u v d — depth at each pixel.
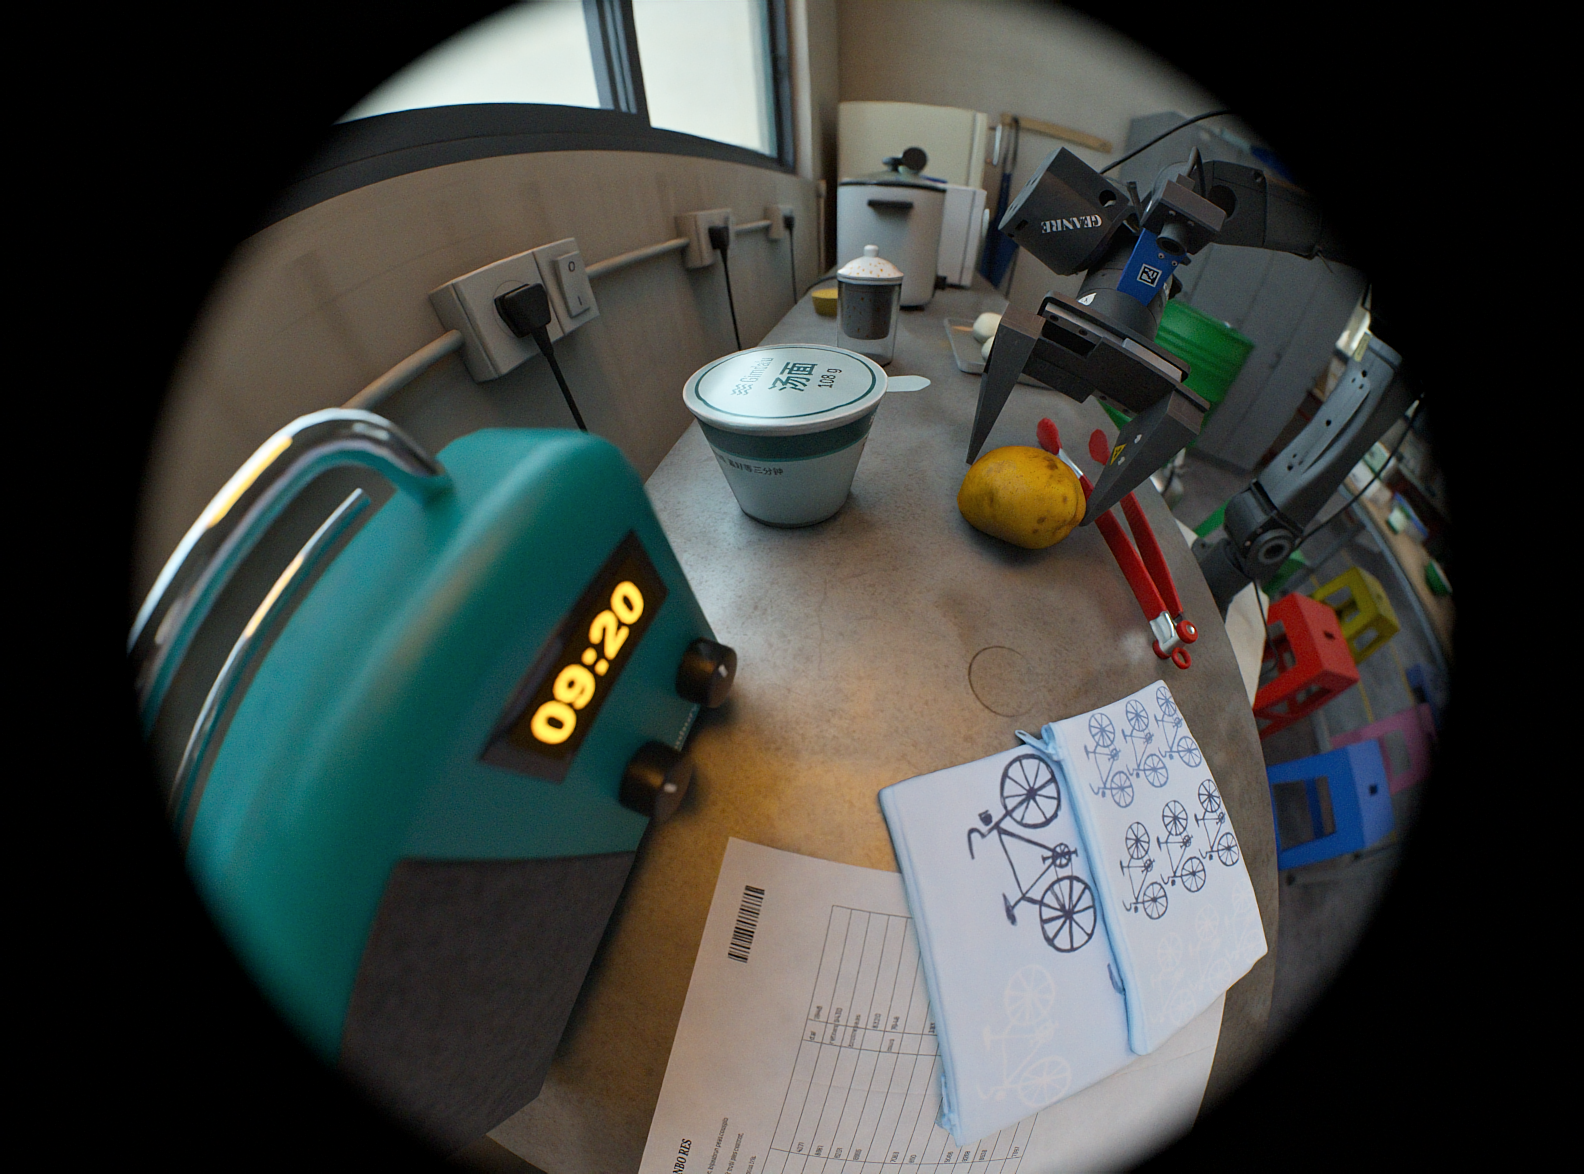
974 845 0.139
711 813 0.163
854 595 0.232
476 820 0.058
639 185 0.310
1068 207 0.130
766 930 0.132
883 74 0.837
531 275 0.211
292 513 0.121
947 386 0.403
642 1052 0.097
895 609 0.224
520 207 0.195
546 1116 0.067
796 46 0.507
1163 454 0.158
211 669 0.074
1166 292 0.141
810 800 0.165
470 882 0.054
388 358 0.156
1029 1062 0.077
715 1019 0.108
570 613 0.077
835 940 0.128
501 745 0.063
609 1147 0.062
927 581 0.236
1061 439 0.336
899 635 0.214
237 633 0.092
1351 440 0.111
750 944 0.129
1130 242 0.136
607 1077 0.087
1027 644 0.205
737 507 0.285
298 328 0.088
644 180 0.313
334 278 0.094
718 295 0.595
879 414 0.362
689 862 0.150
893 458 0.315
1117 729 0.153
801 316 0.597
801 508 0.245
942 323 0.569
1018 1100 0.067
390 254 0.121
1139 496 0.283
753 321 0.788
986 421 0.212
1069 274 0.172
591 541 0.080
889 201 0.425
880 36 0.651
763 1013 0.110
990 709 0.185
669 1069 0.093
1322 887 0.389
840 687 0.198
